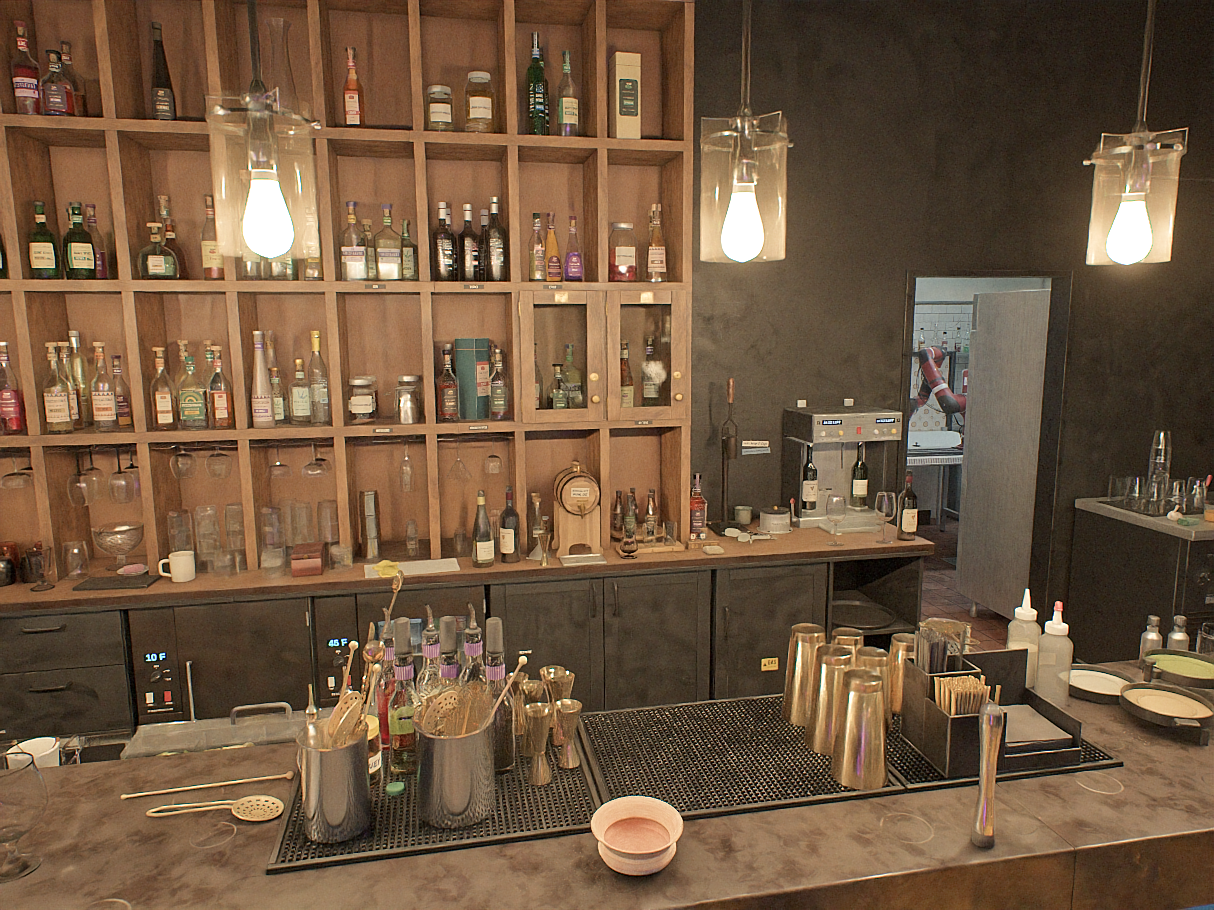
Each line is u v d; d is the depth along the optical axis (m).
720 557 3.359
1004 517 4.854
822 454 3.985
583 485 3.308
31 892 1.135
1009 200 4.020
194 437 3.103
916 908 1.171
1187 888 1.264
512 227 3.216
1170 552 3.774
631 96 3.278
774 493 4.013
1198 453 4.458
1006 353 4.783
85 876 1.167
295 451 3.505
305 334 3.442
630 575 3.316
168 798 1.355
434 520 3.329
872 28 3.759
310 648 3.122
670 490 3.683
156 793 1.363
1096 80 4.013
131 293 2.992
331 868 1.177
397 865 1.183
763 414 3.940
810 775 1.399
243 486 3.167
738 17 3.635
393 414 3.560
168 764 1.460
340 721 1.204
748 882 1.142
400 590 3.144
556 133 3.516
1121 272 4.200
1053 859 1.206
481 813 1.266
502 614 3.237
